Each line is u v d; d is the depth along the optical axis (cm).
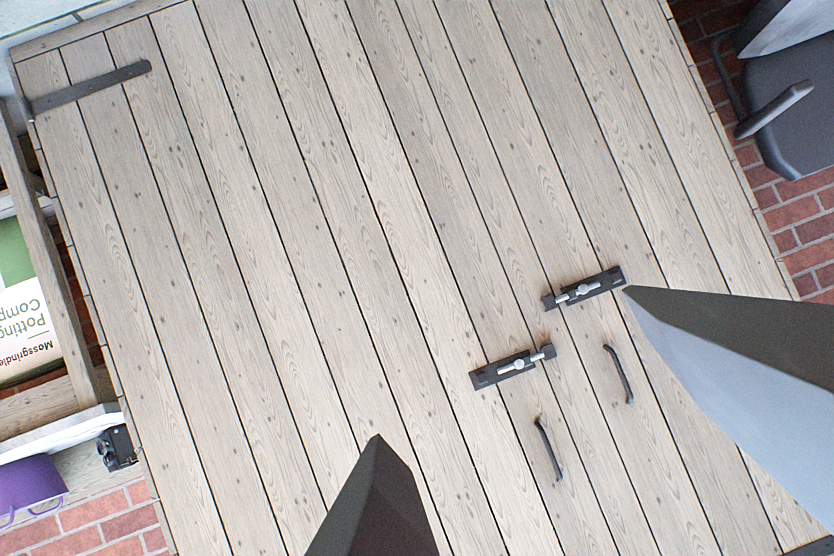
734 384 7.8
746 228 163.4
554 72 168.1
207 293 163.2
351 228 164.5
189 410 160.3
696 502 156.7
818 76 209.2
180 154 167.0
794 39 202.5
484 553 156.0
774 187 231.7
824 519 8.1
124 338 162.3
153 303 163.1
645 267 162.6
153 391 160.8
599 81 167.7
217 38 170.0
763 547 155.4
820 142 209.9
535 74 168.1
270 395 160.4
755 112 199.6
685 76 167.6
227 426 159.8
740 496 156.7
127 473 220.8
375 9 170.4
